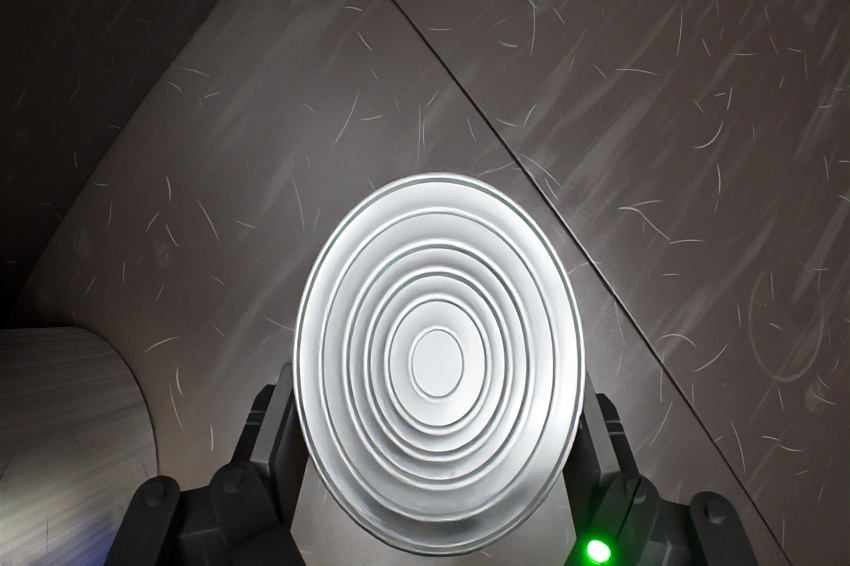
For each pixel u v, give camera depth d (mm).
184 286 267
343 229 145
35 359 195
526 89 272
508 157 271
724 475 266
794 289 270
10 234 230
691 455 267
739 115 273
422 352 143
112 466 218
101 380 233
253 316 267
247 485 113
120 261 267
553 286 141
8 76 174
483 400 141
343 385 141
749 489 266
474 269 144
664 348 268
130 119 270
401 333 144
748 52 275
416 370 143
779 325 269
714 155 272
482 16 273
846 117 274
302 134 270
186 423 264
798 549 265
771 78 274
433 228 144
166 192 268
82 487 193
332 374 142
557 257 140
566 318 140
